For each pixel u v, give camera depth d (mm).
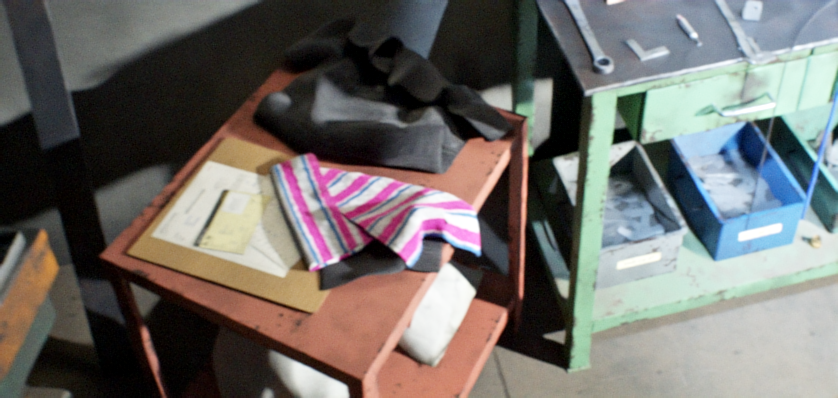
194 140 2437
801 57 1811
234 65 2328
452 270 2211
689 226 2351
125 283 1827
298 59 2081
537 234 2365
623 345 2311
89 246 2208
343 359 1552
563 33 1823
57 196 2157
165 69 2289
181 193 1845
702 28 1810
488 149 1894
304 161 1860
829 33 1778
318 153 1893
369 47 2032
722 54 1750
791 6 1846
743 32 1794
